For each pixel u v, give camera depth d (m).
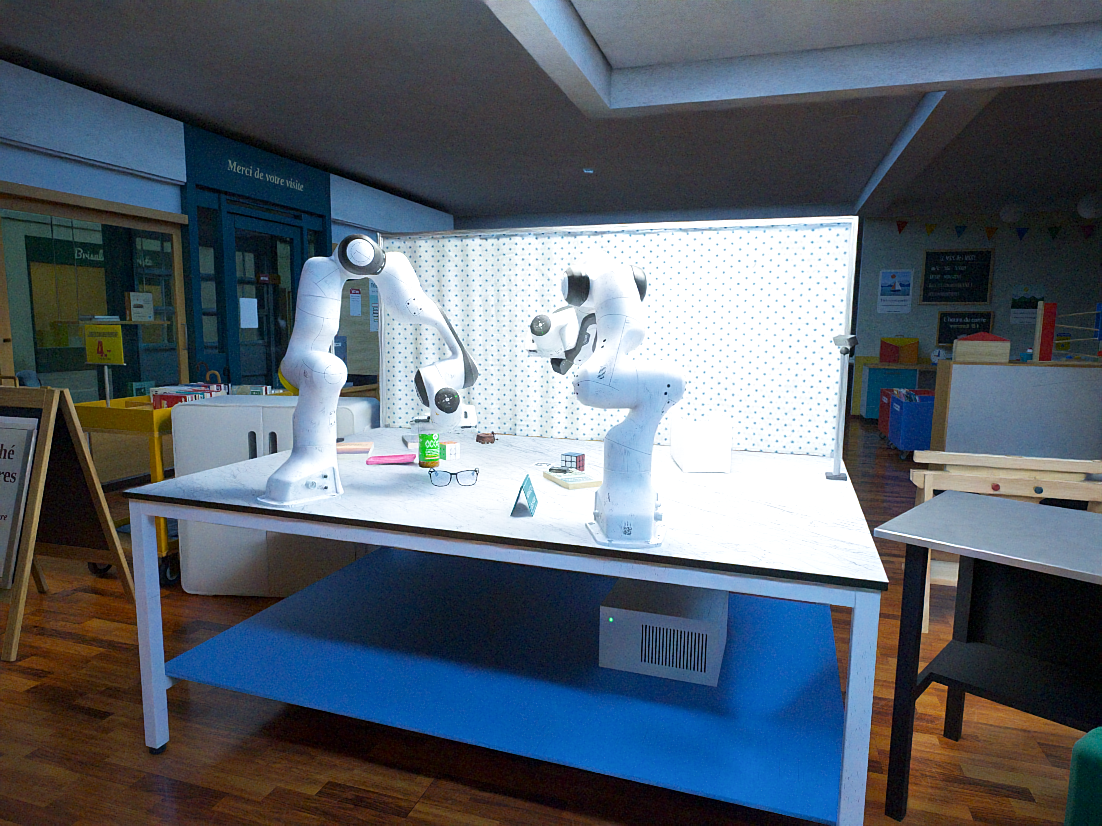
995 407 4.923
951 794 1.876
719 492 1.973
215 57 4.337
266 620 2.364
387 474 2.157
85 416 3.212
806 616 2.447
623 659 2.044
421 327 3.013
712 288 2.610
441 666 2.062
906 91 3.171
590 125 5.734
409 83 4.756
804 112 5.319
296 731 2.129
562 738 1.712
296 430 1.834
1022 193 8.416
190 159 5.497
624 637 2.035
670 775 1.576
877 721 2.219
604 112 3.538
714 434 2.211
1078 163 6.859
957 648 2.037
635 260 2.699
